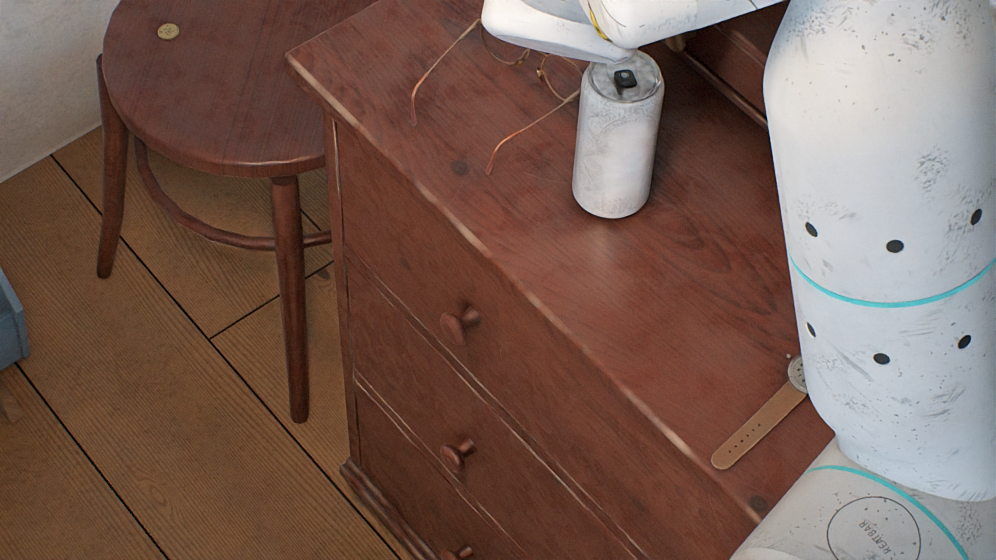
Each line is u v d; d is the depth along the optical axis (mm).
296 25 2175
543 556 1823
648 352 1418
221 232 2206
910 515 877
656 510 1531
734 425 1379
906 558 866
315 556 2256
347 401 2080
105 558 2244
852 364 814
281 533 2274
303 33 2167
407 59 1597
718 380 1403
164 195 2240
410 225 1637
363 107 1562
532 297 1449
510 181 1517
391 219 1667
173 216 2226
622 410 1479
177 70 2126
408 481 2054
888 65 711
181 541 2262
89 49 2542
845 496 889
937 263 760
